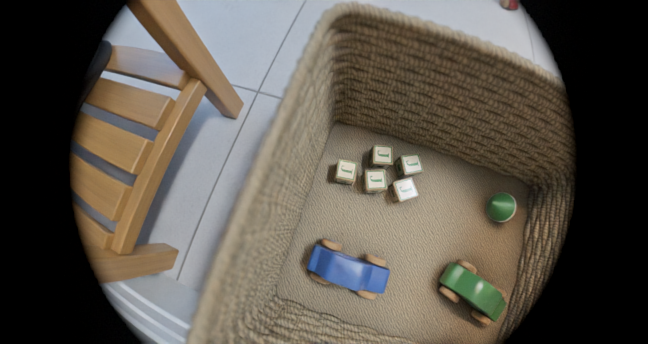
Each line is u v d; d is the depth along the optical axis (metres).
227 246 0.144
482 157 0.362
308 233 0.368
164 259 0.331
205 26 0.503
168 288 0.318
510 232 0.358
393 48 0.229
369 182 0.354
